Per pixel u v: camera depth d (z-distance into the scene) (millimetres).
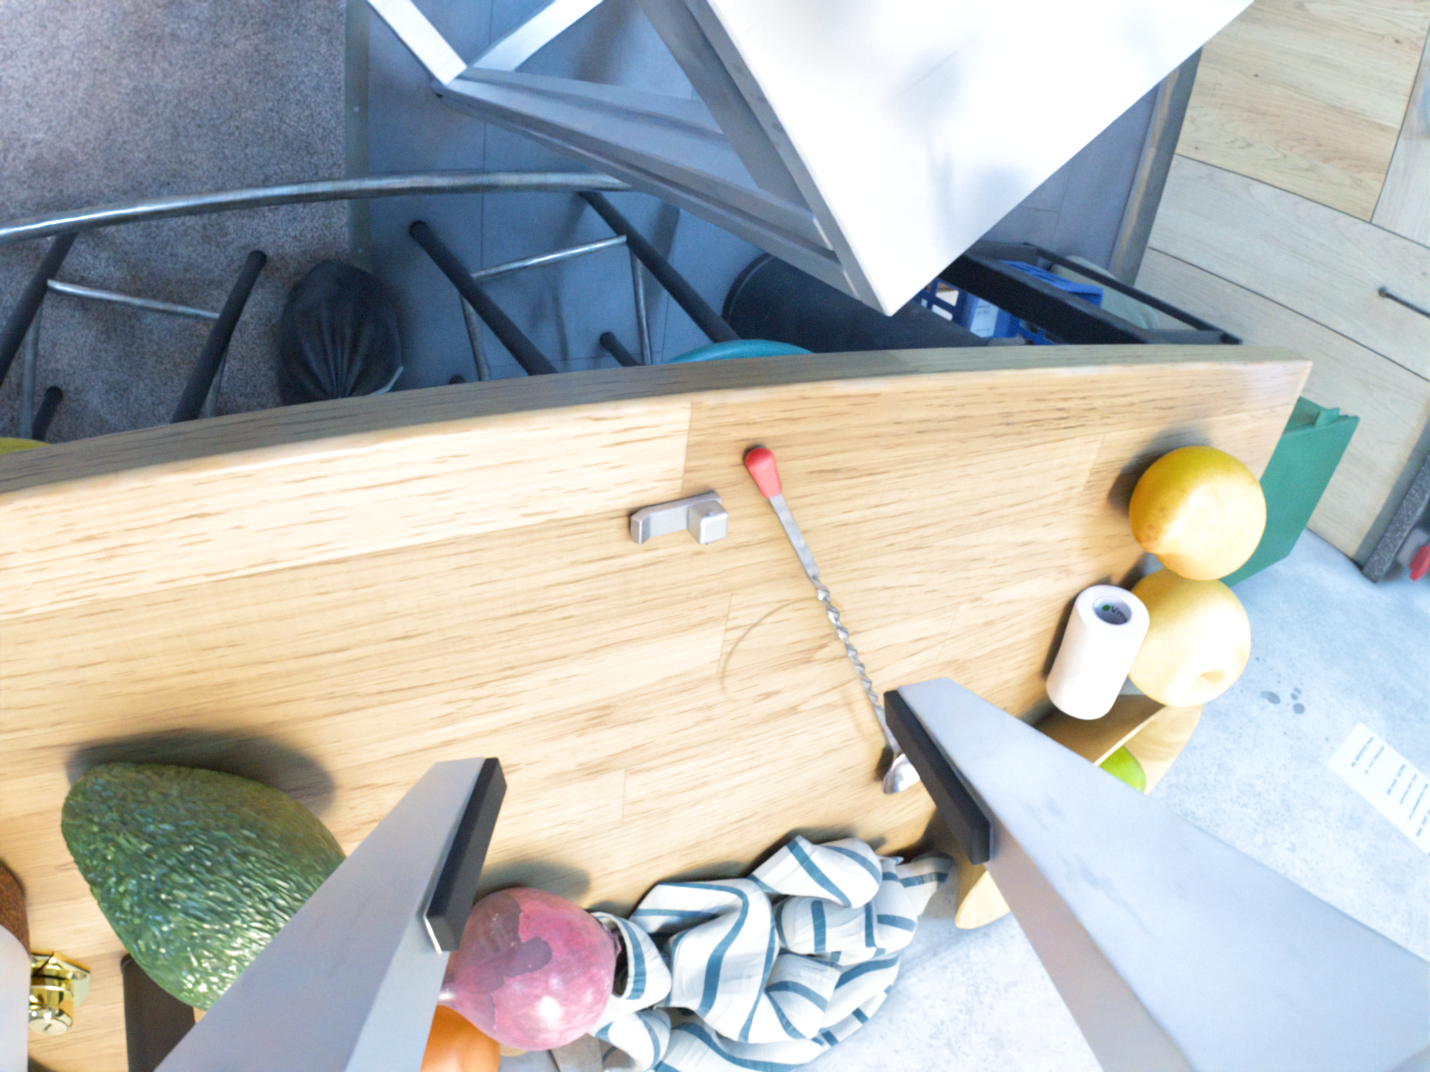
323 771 222
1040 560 366
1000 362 281
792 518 249
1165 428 360
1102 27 214
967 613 358
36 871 183
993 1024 490
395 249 942
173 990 150
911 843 517
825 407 239
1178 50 235
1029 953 543
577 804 296
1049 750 75
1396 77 920
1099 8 209
